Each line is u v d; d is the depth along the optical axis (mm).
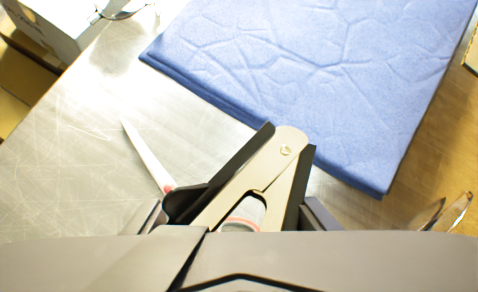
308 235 70
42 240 69
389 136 436
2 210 387
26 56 989
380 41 480
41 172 403
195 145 424
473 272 55
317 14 487
